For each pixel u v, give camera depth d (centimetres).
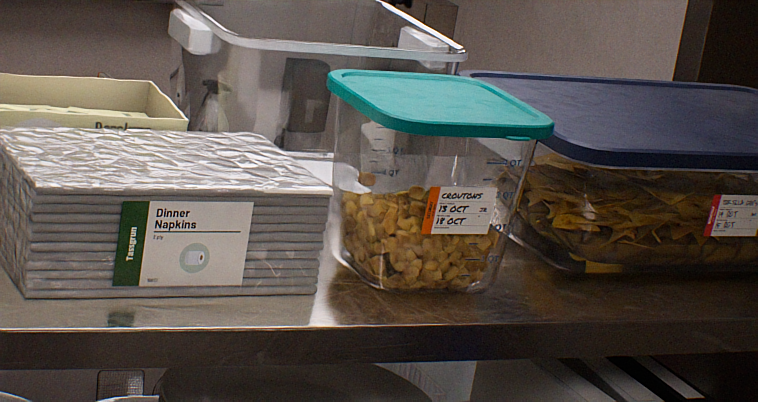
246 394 180.8
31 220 150.1
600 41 386.5
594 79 205.9
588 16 391.6
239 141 172.3
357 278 169.7
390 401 182.4
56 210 149.8
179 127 174.3
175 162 161.6
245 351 153.0
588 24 391.4
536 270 180.6
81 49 455.2
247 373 185.1
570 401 177.6
